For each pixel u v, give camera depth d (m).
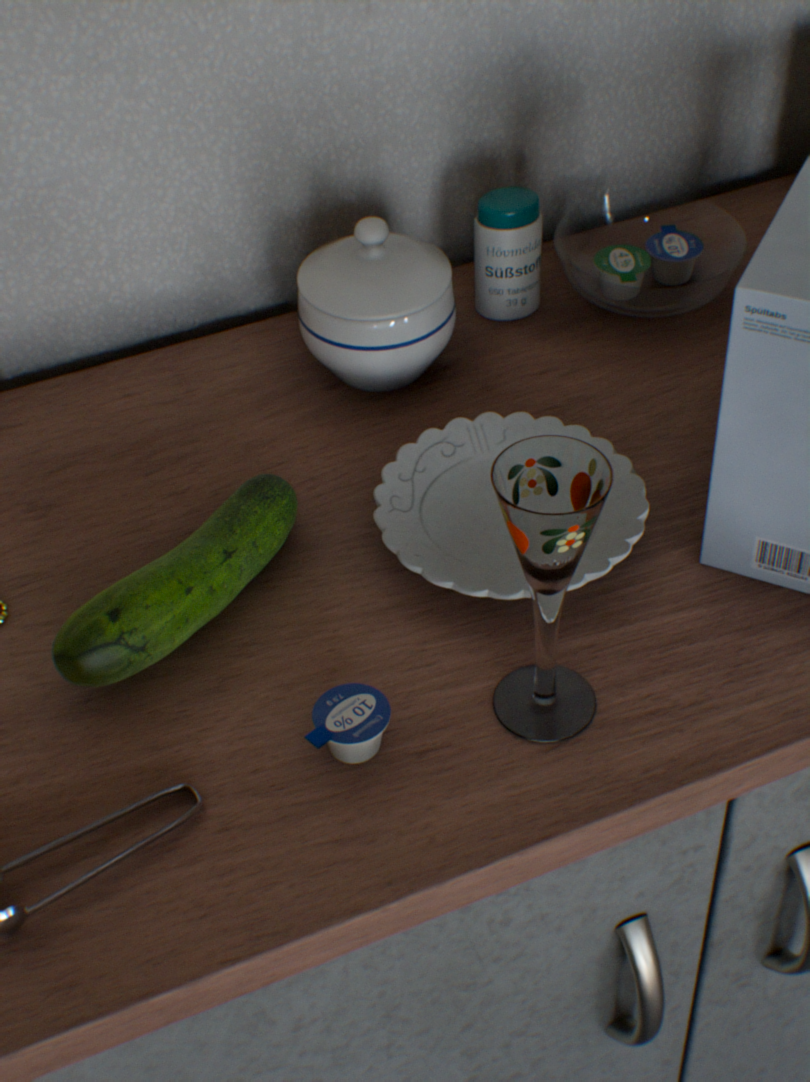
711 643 0.741
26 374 0.948
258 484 0.789
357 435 0.877
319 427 0.884
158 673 0.743
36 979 0.618
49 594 0.788
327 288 0.862
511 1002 0.754
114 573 0.798
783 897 0.806
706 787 0.683
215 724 0.716
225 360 0.938
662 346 0.929
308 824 0.670
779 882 0.792
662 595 0.768
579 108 0.992
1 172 0.856
